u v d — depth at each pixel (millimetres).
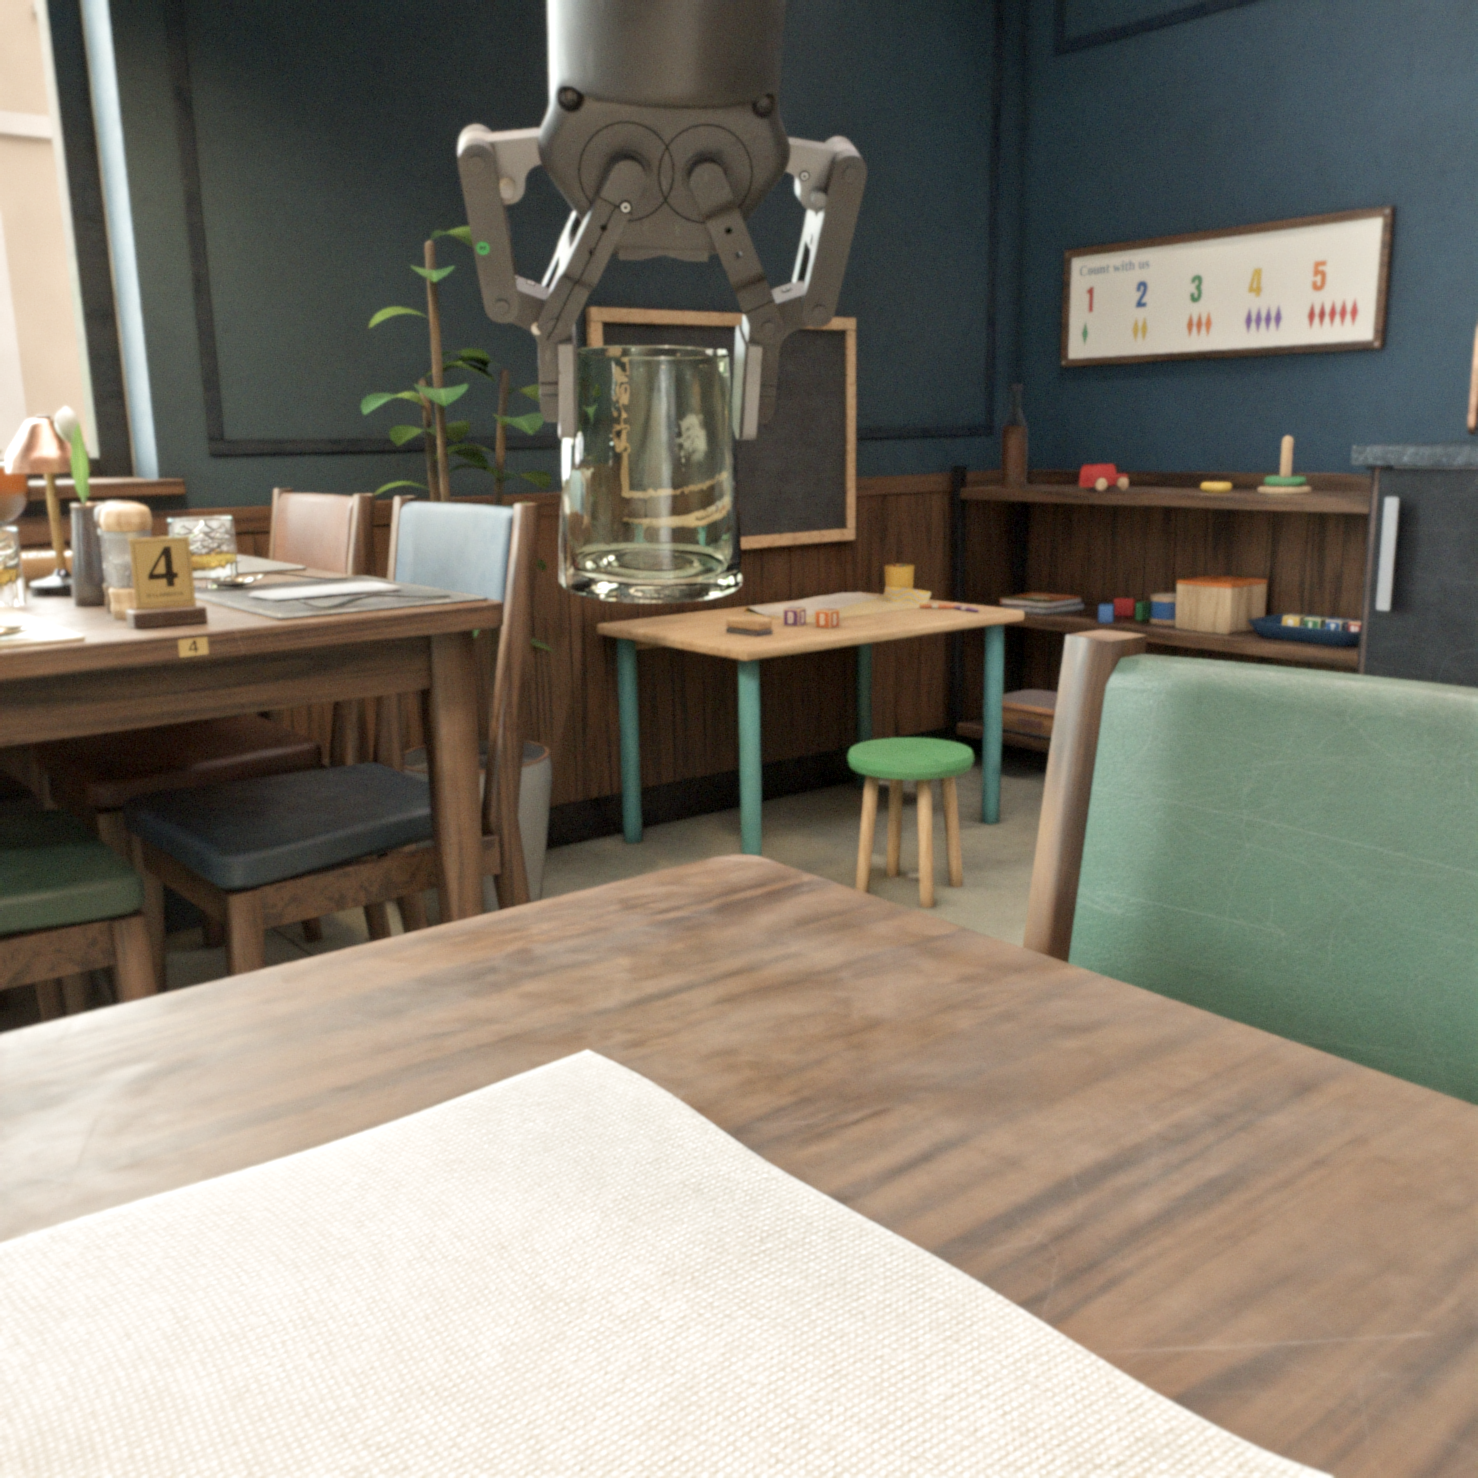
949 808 2983
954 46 3755
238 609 1736
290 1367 332
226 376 2739
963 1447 302
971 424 4012
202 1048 505
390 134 2865
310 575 2162
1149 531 3819
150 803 2000
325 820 1895
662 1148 427
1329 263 3330
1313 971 599
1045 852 689
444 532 2144
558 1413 314
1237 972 623
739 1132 437
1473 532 2508
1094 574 3979
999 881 3059
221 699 1646
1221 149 3510
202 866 1797
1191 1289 356
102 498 2637
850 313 3676
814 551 3720
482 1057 493
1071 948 675
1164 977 646
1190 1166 413
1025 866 3159
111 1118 455
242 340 2748
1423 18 3107
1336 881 592
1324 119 3303
